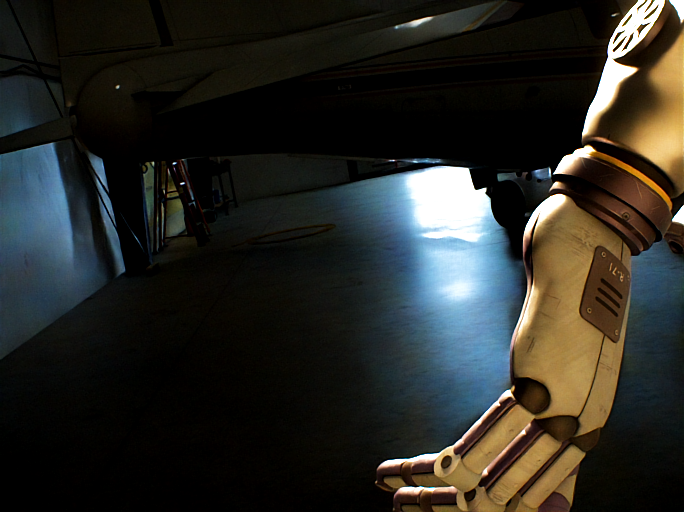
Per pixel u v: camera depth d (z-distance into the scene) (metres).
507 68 5.420
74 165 9.979
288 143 4.564
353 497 3.176
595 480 2.921
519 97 5.492
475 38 5.291
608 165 0.465
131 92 3.854
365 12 5.189
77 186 9.959
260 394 4.708
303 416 4.209
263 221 14.601
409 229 10.208
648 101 0.465
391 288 6.935
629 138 0.467
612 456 3.082
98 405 5.065
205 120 4.095
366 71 4.736
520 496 0.467
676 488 2.733
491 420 0.443
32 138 4.719
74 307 9.046
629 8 6.453
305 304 6.941
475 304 5.852
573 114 5.859
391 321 5.825
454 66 5.151
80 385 5.629
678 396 3.513
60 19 3.805
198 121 4.070
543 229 0.468
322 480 3.387
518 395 0.439
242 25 4.477
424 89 5.000
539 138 5.746
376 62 4.788
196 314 7.380
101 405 5.054
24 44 8.954
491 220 9.684
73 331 7.651
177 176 12.592
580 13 5.972
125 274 10.896
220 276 9.301
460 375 4.385
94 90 3.833
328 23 4.965
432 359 4.762
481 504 0.452
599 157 0.473
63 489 3.771
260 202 19.162
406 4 20.011
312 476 3.446
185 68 4.059
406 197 14.112
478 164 5.869
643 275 5.740
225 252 11.324
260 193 20.527
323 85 4.549
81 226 9.844
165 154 4.083
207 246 12.428
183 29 4.224
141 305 8.375
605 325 0.459
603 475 2.946
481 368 4.433
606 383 0.459
